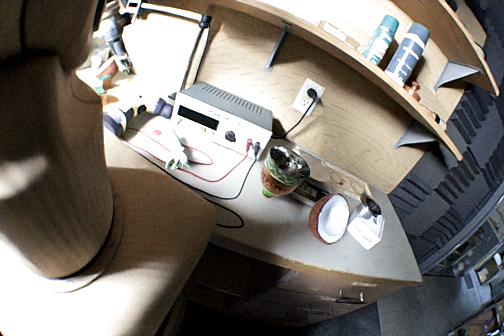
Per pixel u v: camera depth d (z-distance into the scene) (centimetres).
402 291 134.9
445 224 82.4
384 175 72.5
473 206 72.5
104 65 48.0
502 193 50.0
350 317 100.2
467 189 66.5
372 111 59.2
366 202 42.2
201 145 46.1
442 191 69.1
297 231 37.9
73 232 5.6
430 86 49.1
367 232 41.1
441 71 44.6
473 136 52.1
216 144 49.2
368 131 63.4
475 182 62.0
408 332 92.1
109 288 7.4
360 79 54.2
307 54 52.7
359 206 44.3
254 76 58.7
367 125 62.3
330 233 38.1
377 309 110.7
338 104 60.0
